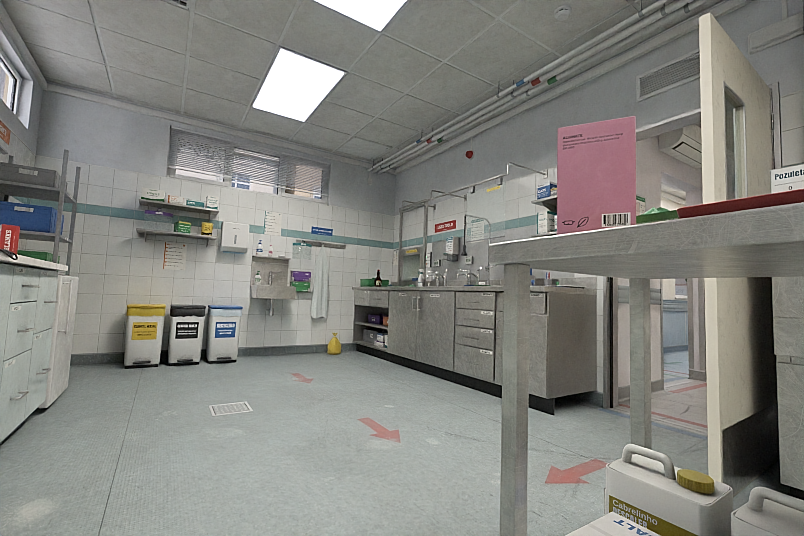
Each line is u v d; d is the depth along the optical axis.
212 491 1.472
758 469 1.765
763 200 0.425
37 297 1.918
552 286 2.677
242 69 3.341
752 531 0.618
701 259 0.547
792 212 0.383
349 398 2.858
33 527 1.215
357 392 3.041
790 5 2.136
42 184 2.784
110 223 3.870
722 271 0.715
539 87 3.196
